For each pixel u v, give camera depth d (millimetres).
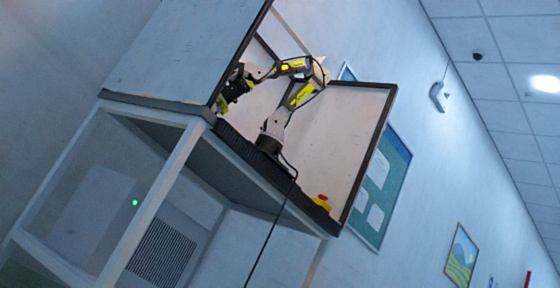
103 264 1395
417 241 4058
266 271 2730
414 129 4068
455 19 4183
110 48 2109
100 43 2075
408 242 3943
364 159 2037
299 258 2944
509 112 4867
